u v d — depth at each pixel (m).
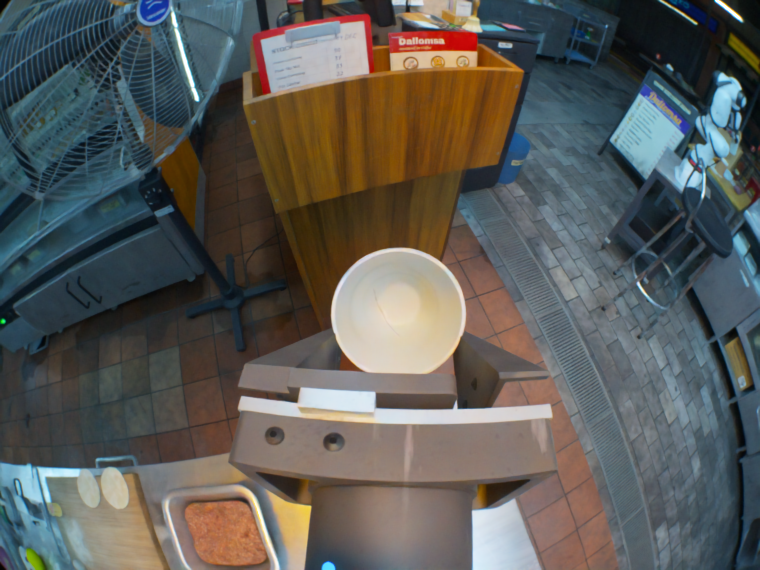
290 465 0.082
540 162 2.083
